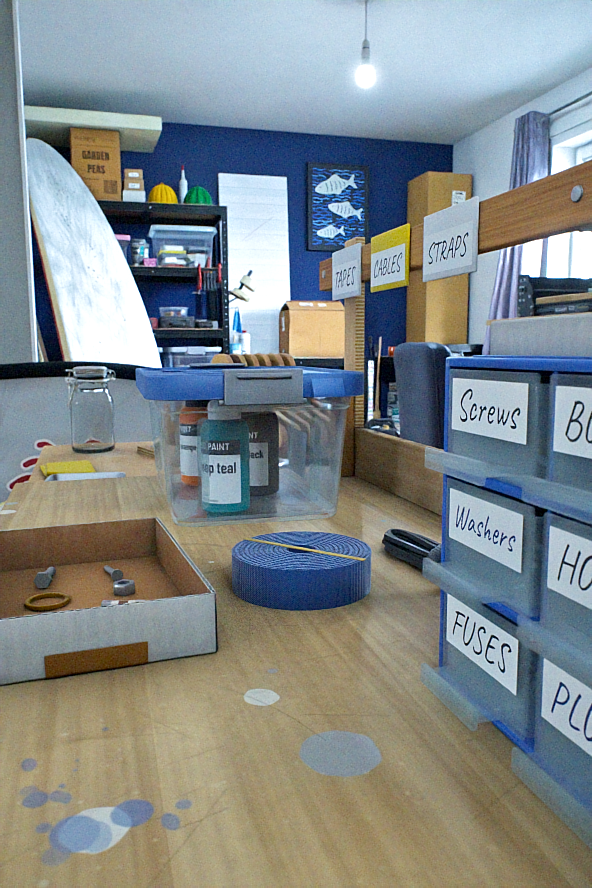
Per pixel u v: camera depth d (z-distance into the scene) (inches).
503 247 19.80
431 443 108.69
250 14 122.41
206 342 190.12
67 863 8.58
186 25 126.40
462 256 21.01
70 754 10.90
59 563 20.04
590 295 75.47
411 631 15.54
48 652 13.31
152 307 185.09
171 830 9.16
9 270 109.85
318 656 14.31
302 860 8.60
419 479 27.65
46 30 127.98
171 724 11.75
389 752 10.89
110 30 128.16
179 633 14.14
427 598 17.58
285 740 11.25
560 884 8.19
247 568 17.28
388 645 14.81
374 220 198.38
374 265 27.35
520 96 163.31
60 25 126.06
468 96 163.08
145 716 12.01
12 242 109.45
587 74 147.92
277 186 188.25
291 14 122.52
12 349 111.47
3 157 107.56
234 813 9.48
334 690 12.88
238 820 9.34
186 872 8.42
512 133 174.23
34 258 175.81
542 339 10.56
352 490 31.03
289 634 15.42
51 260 143.03
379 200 198.01
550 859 8.59
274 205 188.29
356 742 11.17
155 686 13.08
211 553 21.59
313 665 13.90
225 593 18.04
